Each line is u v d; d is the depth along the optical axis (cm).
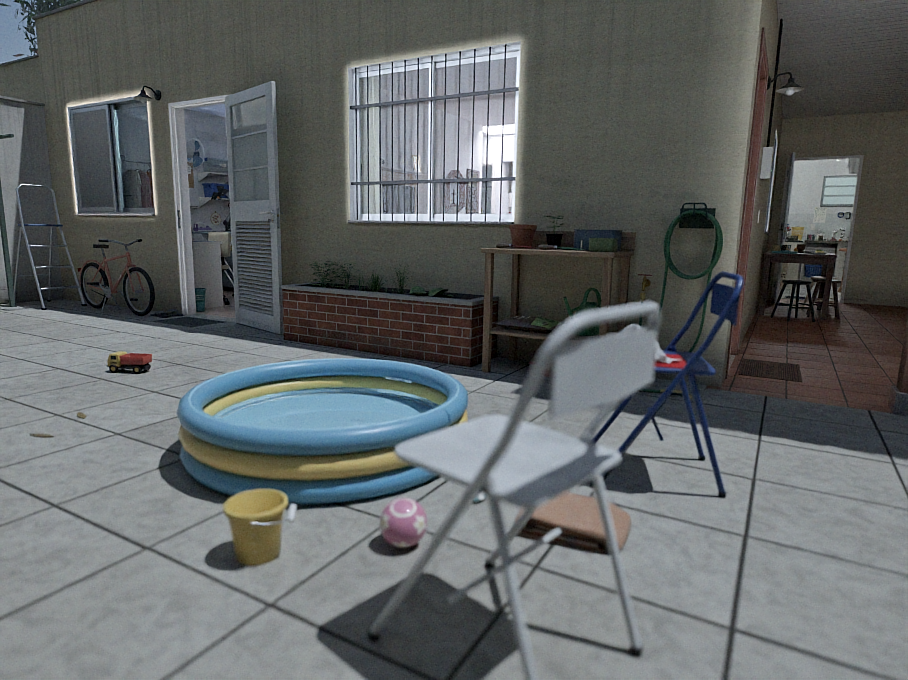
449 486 211.0
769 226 855.0
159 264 619.9
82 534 173.4
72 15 632.0
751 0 322.3
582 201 385.3
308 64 481.8
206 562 159.9
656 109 354.6
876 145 818.2
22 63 839.0
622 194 371.8
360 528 180.1
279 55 495.8
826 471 231.6
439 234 443.3
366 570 157.6
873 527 186.8
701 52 338.1
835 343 520.4
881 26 486.9
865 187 831.3
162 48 567.9
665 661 126.1
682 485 215.9
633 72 358.0
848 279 857.3
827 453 251.4
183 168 593.8
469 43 408.6
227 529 177.8
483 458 119.0
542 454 121.8
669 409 311.0
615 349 101.3
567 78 378.4
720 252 339.8
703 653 128.8
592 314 94.0
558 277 401.2
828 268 663.9
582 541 170.2
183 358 409.3
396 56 439.3
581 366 95.5
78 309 637.3
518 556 128.5
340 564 160.2
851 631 136.8
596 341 97.1
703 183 347.6
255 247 519.7
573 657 126.7
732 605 146.1
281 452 188.5
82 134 659.7
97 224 666.0
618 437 265.7
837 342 525.9
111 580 150.9
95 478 211.9
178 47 556.4
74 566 157.0
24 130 670.9
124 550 165.3
